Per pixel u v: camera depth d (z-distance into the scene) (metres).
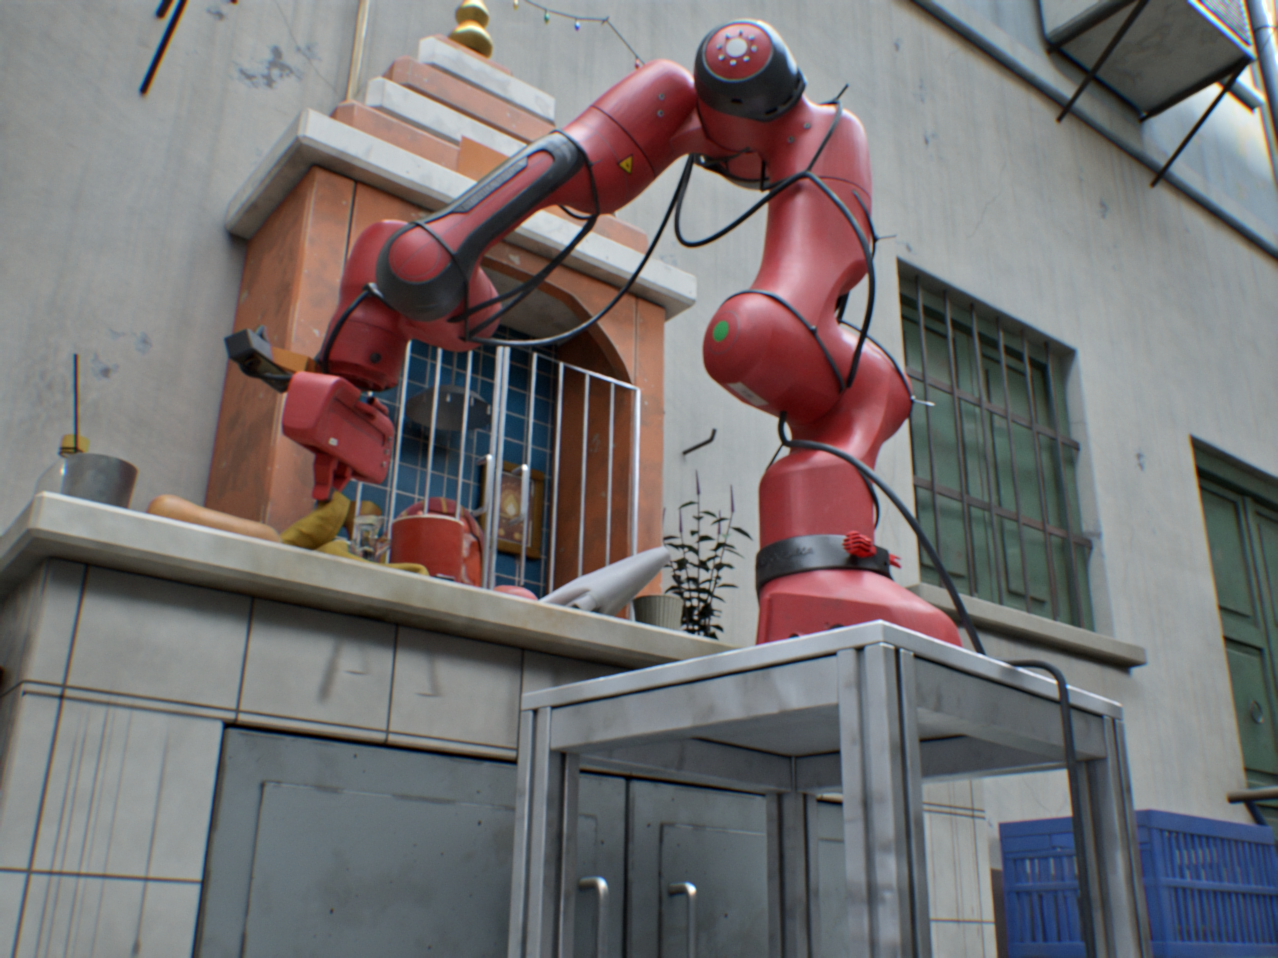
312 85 2.118
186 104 1.951
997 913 2.606
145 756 1.027
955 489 3.140
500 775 1.240
